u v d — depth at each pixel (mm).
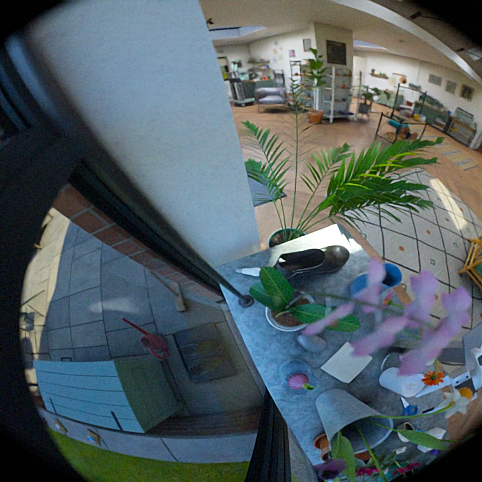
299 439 230
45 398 453
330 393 302
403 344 349
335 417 181
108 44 82
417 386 192
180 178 354
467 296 79
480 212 1269
